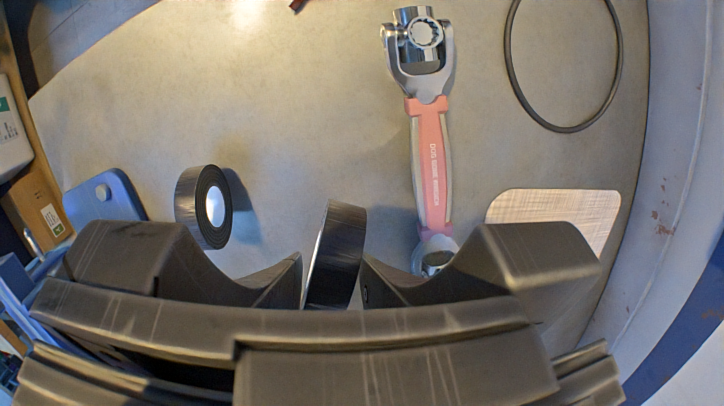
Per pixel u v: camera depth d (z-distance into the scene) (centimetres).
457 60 20.5
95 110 18.4
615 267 33.7
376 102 21.6
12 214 72.7
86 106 18.0
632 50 19.7
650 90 21.4
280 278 8.6
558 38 19.6
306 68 20.0
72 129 18.6
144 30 16.3
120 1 72.3
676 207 20.9
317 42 19.1
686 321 20.1
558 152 24.8
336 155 23.3
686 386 17.7
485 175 25.3
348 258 12.2
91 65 16.4
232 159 22.6
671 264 23.7
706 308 17.0
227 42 18.2
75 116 18.1
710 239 17.1
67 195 20.3
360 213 14.0
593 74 21.1
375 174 24.4
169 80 18.8
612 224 30.0
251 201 24.5
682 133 18.3
